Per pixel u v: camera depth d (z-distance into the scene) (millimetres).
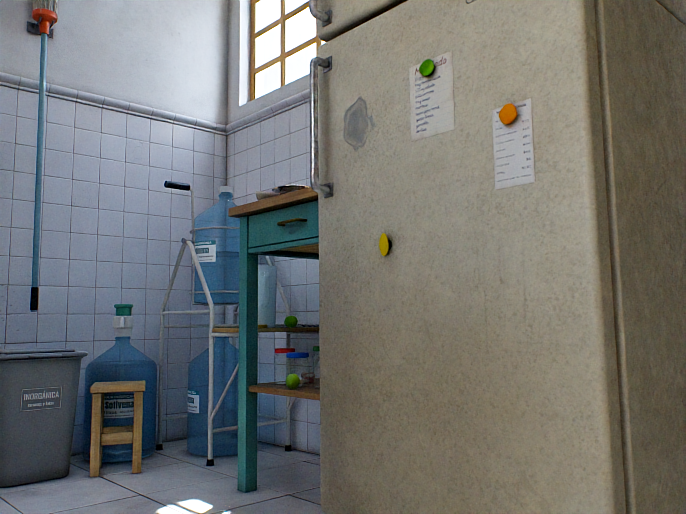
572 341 934
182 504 1767
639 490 942
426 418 1128
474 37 1110
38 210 2366
